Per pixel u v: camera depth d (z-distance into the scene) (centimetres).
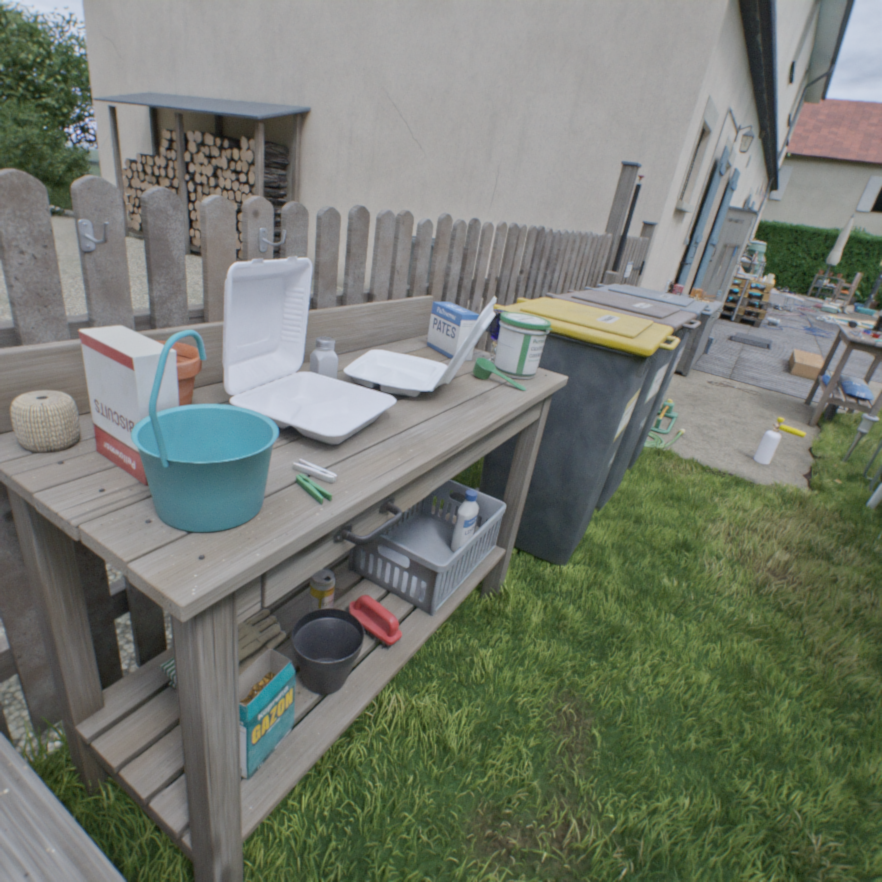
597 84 446.7
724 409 424.8
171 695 105.8
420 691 141.6
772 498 282.2
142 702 104.5
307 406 96.0
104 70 768.4
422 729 132.8
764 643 177.8
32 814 33.6
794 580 217.2
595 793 124.6
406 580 146.8
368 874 103.2
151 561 57.5
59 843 32.5
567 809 120.3
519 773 126.2
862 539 255.8
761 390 500.0
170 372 67.1
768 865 115.9
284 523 67.2
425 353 148.1
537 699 144.2
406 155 557.9
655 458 312.6
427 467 90.1
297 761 97.7
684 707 151.2
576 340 163.0
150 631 127.7
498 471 196.3
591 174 469.6
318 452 85.7
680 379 491.6
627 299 233.9
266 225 115.7
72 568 86.1
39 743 106.6
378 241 149.8
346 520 73.6
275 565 67.3
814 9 959.6
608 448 175.3
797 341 811.0
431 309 165.2
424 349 151.7
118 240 91.1
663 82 422.2
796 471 326.9
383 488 79.5
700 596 199.2
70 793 103.9
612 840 115.7
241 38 624.7
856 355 774.0
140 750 96.2
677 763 134.9
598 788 125.8
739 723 149.1
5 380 74.4
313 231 653.6
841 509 285.7
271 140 646.0
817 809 124.6
